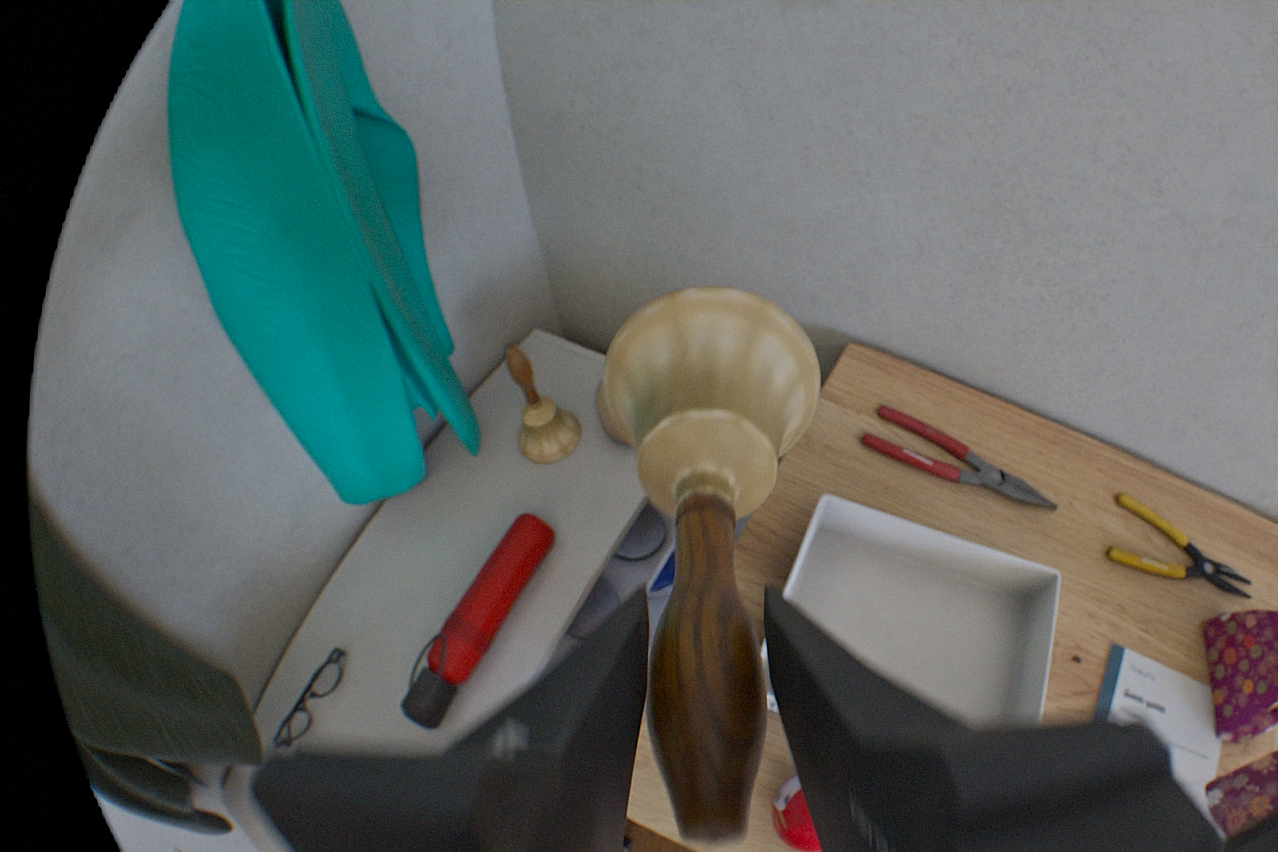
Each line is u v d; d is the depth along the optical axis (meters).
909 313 0.584
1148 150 0.369
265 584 0.406
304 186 0.234
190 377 0.268
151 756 0.149
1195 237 0.405
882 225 0.512
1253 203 0.361
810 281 0.596
